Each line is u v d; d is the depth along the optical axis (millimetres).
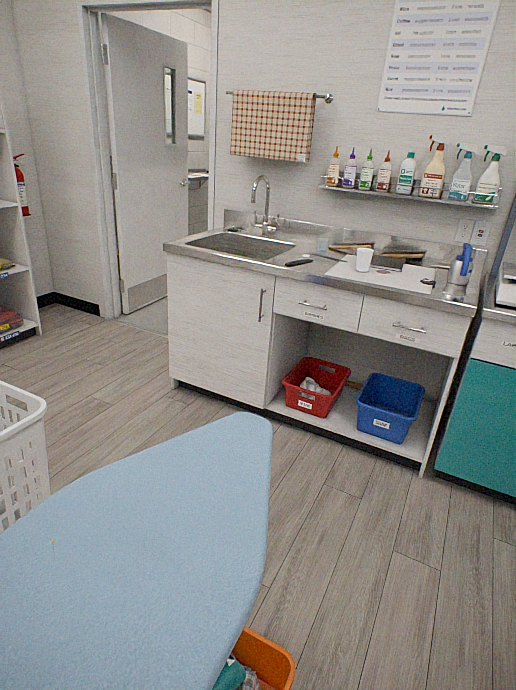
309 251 2293
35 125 3128
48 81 2937
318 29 2111
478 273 2127
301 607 1478
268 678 1254
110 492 726
